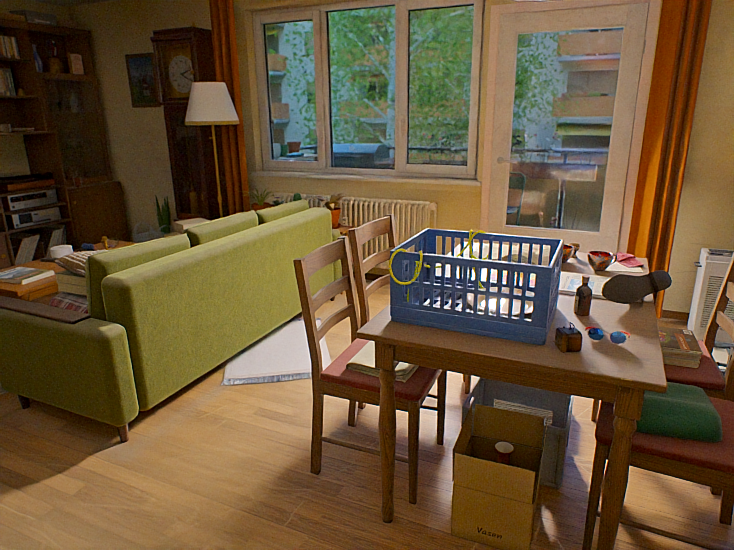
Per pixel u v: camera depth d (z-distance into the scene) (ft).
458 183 12.999
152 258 8.272
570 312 5.758
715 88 10.398
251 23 14.558
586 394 4.735
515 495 5.467
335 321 7.051
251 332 9.944
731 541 5.804
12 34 14.963
